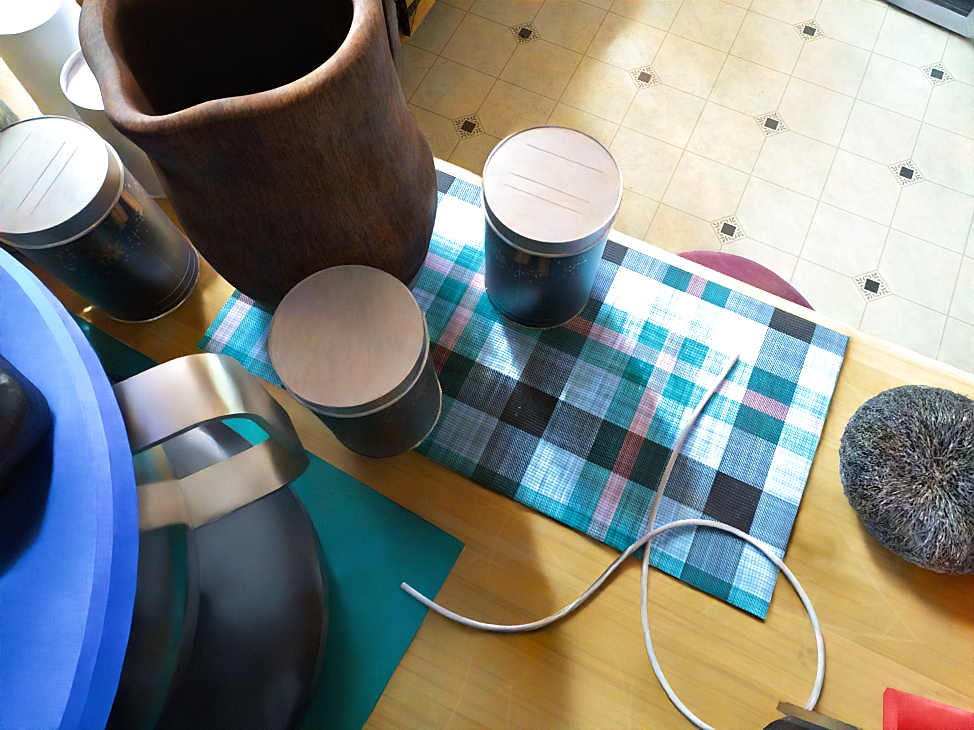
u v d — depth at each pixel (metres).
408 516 0.342
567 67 1.626
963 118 1.585
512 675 0.317
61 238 0.296
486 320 0.382
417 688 0.315
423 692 0.314
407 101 1.581
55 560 0.144
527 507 0.346
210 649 0.287
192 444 0.320
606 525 0.341
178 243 0.367
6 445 0.144
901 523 0.320
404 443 0.337
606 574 0.331
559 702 0.313
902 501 0.324
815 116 1.582
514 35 1.661
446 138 1.544
